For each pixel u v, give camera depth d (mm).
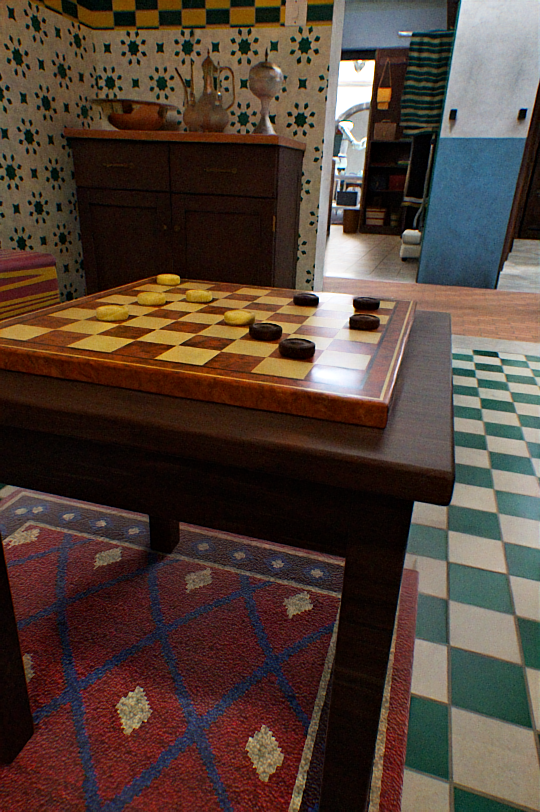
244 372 400
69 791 585
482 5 3129
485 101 3282
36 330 481
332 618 822
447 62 3989
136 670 724
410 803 594
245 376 391
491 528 1070
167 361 416
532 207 7244
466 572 945
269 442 340
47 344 444
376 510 356
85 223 2163
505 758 645
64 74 2123
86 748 627
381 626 390
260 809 575
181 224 2048
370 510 357
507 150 3336
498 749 654
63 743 632
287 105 2139
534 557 993
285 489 384
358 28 7469
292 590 874
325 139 2169
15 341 447
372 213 7338
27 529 997
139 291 663
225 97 2195
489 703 710
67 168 2208
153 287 691
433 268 3699
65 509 1059
